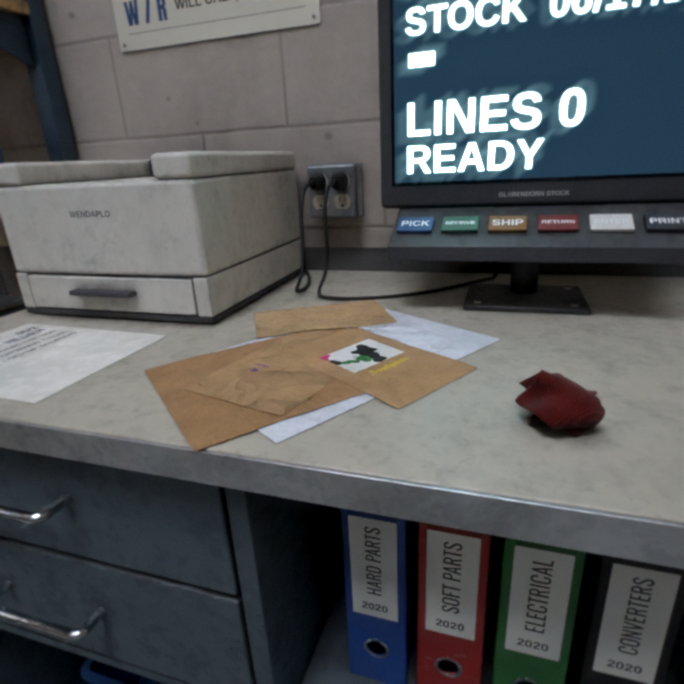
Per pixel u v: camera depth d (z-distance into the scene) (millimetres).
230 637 548
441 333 655
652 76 614
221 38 974
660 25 594
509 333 645
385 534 555
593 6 608
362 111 940
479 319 705
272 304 836
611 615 500
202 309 734
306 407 473
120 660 653
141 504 513
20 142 1216
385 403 479
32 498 571
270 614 540
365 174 981
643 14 596
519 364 550
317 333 672
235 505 475
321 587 708
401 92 710
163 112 1069
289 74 958
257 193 840
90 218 738
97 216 733
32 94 1156
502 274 955
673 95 614
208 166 698
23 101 1170
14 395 539
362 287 915
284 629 582
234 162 763
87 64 1084
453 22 659
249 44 961
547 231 663
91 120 1131
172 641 587
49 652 963
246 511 473
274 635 554
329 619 740
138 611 587
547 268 937
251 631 538
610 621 503
